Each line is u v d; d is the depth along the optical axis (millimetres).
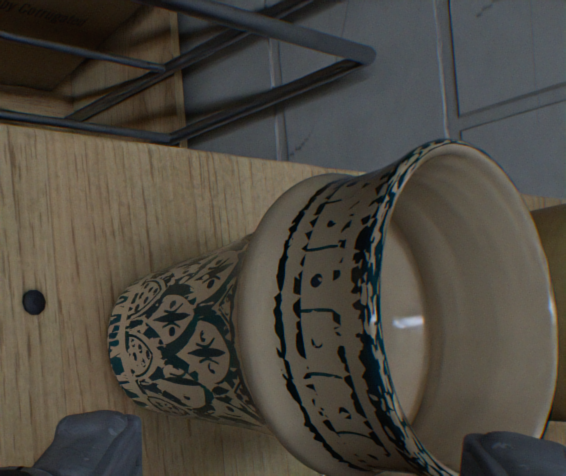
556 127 737
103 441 115
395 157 874
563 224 261
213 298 201
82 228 247
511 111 772
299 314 168
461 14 805
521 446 106
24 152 236
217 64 1086
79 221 247
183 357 213
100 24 1116
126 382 243
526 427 187
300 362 170
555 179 740
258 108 962
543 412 188
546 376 192
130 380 240
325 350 164
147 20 1146
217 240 283
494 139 784
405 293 221
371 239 153
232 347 191
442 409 205
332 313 161
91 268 248
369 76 895
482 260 202
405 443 156
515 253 196
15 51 1146
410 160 161
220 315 196
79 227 247
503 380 198
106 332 250
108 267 252
